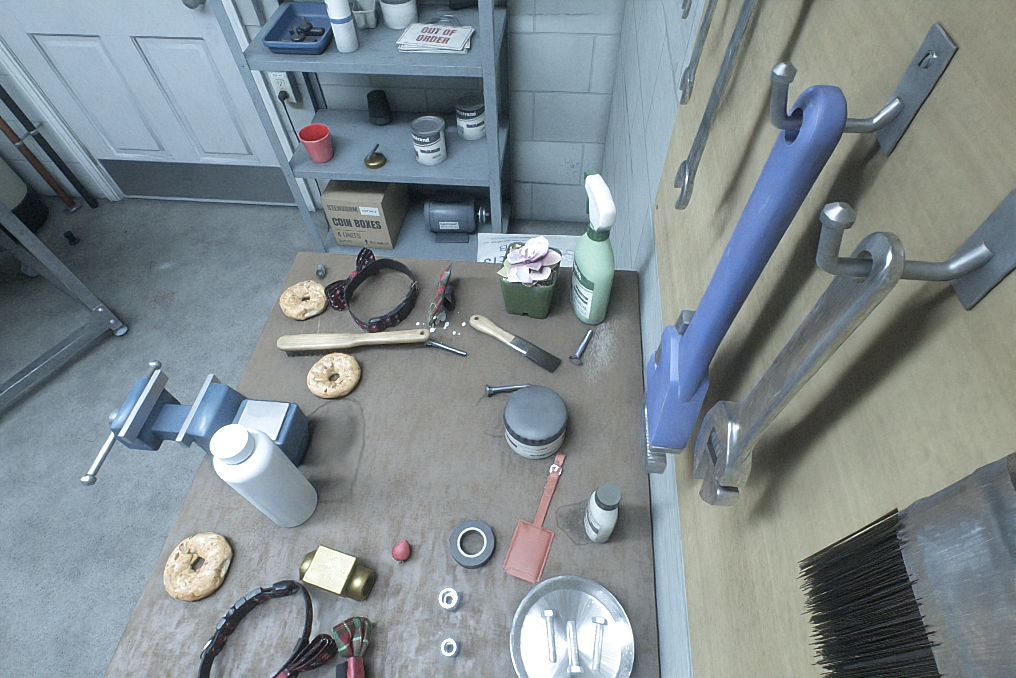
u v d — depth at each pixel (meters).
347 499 0.801
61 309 2.196
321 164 1.875
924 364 0.210
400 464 0.832
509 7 1.734
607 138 2.006
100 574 1.586
